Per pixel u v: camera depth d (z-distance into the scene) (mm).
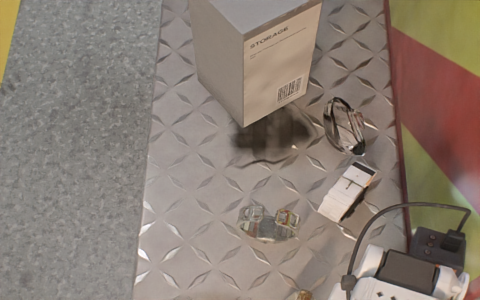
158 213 724
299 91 778
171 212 725
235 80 686
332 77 808
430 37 639
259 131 772
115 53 1492
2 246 1281
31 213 1313
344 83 805
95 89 1448
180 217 722
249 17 601
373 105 790
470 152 516
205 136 769
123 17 1540
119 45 1503
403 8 757
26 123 1407
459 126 544
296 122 778
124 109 1425
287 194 736
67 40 1508
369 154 760
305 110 786
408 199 712
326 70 813
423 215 650
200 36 692
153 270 695
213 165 752
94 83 1455
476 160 502
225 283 689
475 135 505
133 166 1362
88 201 1326
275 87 729
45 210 1316
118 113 1420
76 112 1421
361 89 801
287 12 605
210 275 693
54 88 1448
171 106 787
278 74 705
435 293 412
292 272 695
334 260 701
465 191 526
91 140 1389
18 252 1275
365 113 785
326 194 677
